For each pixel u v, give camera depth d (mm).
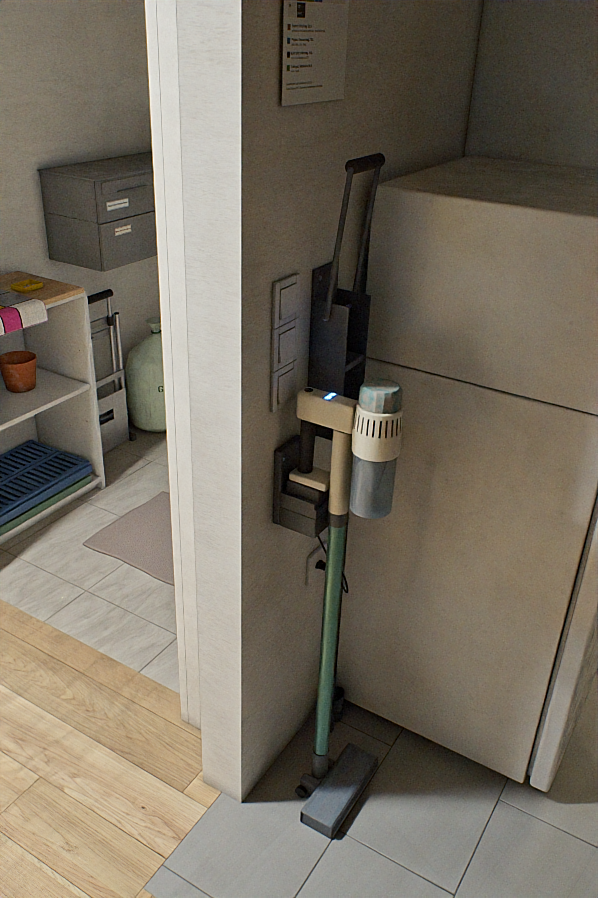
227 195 1293
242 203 1289
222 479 1563
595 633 1819
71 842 1880
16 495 2944
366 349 1665
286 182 1383
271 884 1807
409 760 2123
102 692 2296
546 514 1684
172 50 1387
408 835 1928
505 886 1822
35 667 2374
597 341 1484
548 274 1483
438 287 1609
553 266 1472
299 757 2120
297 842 1901
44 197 3058
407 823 1956
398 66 1618
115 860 1844
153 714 2231
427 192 1548
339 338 1576
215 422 1511
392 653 2085
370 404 1454
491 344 1598
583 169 1865
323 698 1883
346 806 1946
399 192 1573
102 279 3468
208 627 1775
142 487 3290
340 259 1635
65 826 1916
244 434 1499
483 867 1862
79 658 2413
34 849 1861
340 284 1666
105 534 2967
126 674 2361
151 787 2021
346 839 1912
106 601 2649
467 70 1928
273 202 1365
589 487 1608
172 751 2122
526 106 1933
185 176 1322
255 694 1879
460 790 2046
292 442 1649
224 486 1568
